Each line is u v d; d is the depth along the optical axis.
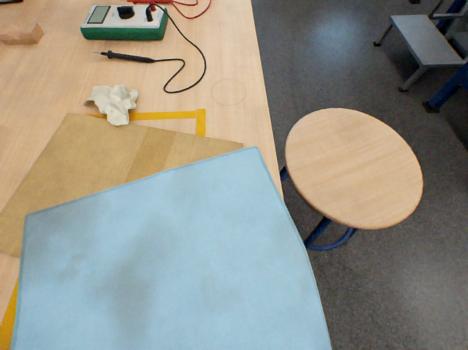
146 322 0.282
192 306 0.287
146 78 0.494
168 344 0.272
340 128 0.728
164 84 0.484
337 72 1.700
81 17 0.613
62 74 0.506
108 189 0.365
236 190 0.360
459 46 1.752
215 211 0.344
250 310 0.287
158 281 0.300
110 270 0.307
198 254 0.315
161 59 0.516
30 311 0.289
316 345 0.275
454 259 1.078
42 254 0.320
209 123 0.432
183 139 0.410
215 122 0.432
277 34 1.938
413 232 1.141
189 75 0.496
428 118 1.478
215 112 0.444
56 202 0.358
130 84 0.486
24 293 0.299
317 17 2.043
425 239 1.123
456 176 1.280
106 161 0.392
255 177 0.374
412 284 1.033
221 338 0.274
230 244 0.321
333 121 0.741
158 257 0.315
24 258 0.318
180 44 0.548
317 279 1.051
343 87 1.626
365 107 1.533
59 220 0.343
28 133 0.430
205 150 0.398
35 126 0.437
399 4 2.113
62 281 0.304
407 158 0.669
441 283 1.032
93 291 0.298
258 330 0.277
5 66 0.524
